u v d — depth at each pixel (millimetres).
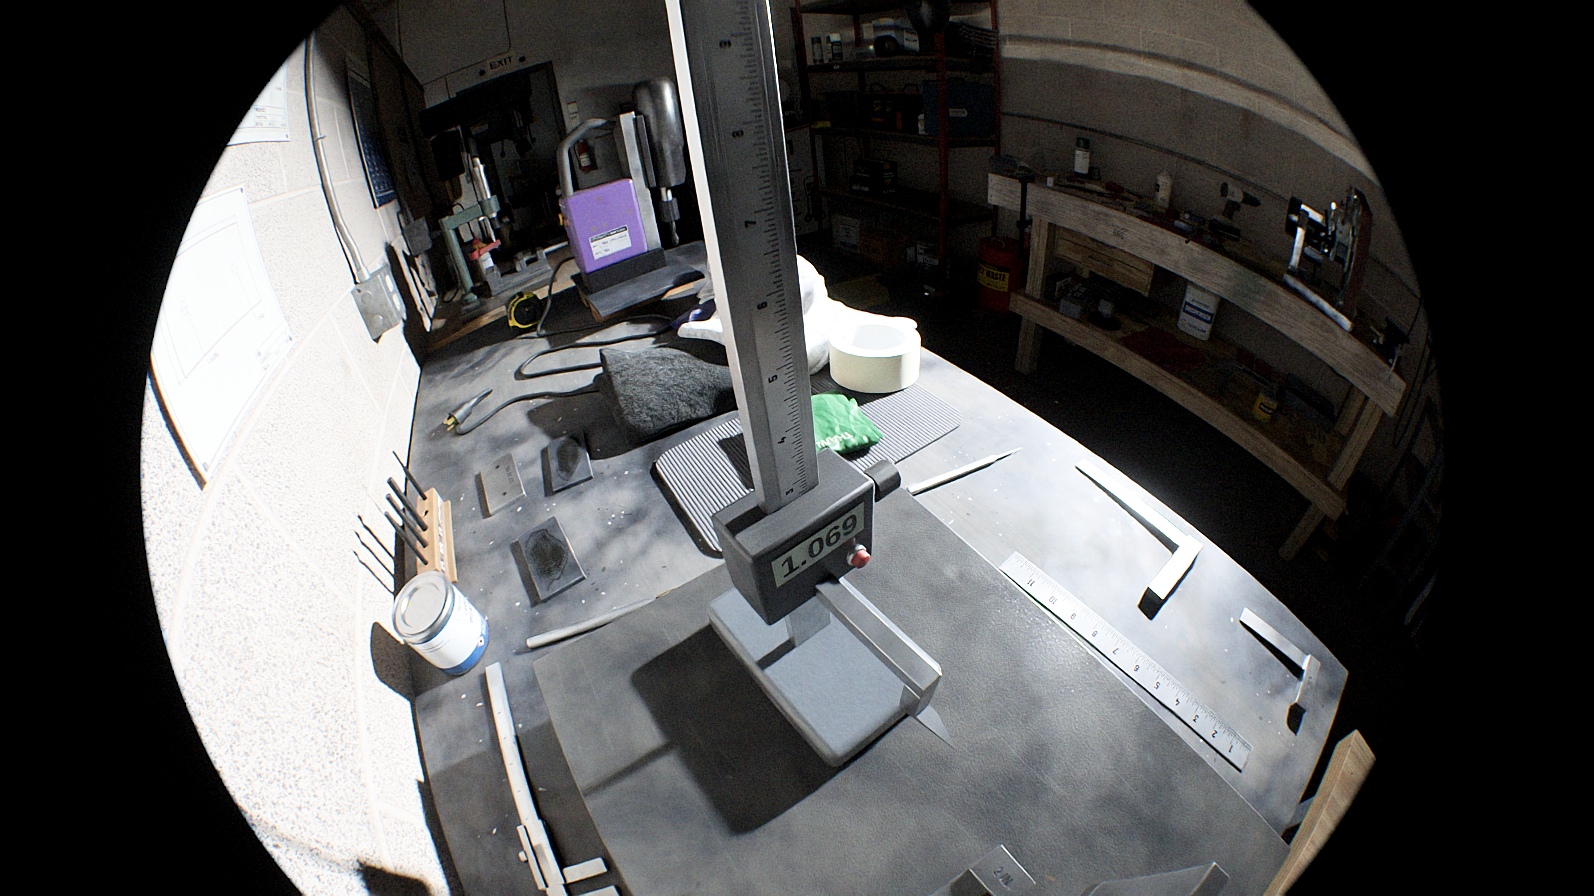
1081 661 262
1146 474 1633
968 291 2380
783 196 124
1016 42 1779
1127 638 342
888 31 2102
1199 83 1128
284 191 310
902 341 630
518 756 312
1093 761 213
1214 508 1456
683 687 283
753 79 98
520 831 262
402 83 1152
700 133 100
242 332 223
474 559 477
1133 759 207
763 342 147
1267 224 1243
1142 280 1467
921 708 193
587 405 671
